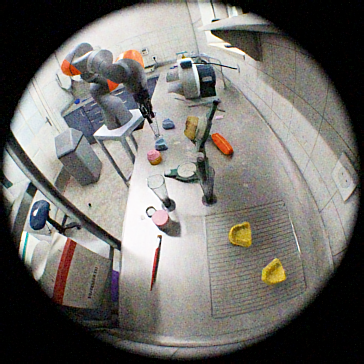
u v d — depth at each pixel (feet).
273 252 1.273
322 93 0.771
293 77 1.096
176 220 1.745
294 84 1.136
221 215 1.668
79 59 1.627
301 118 1.240
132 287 1.334
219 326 0.943
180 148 2.471
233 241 1.276
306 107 1.087
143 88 2.066
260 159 2.016
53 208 6.190
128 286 1.344
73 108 6.983
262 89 1.953
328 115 0.799
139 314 1.128
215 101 1.323
